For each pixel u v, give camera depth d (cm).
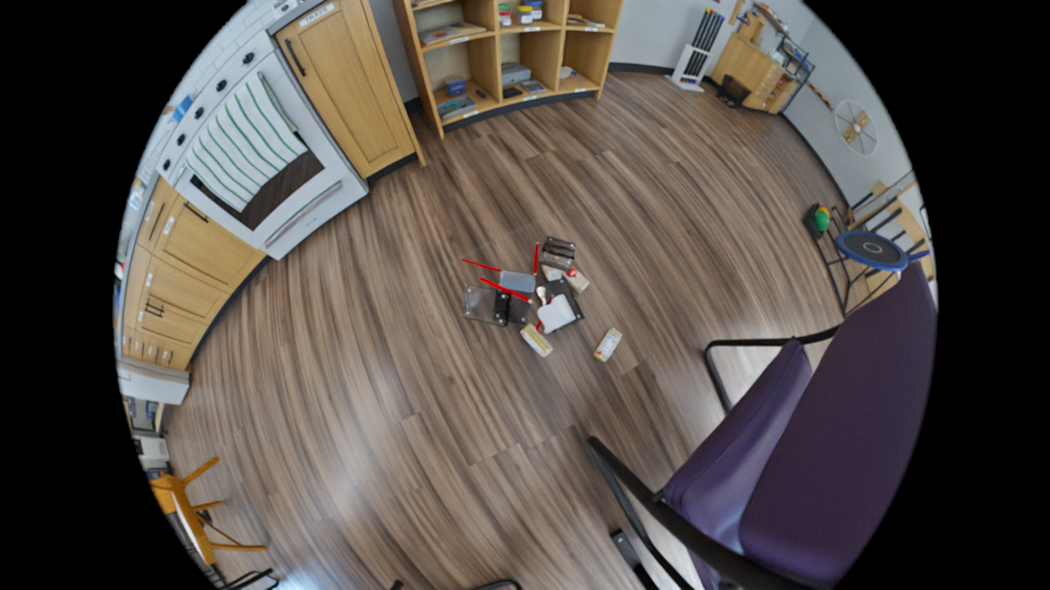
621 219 90.4
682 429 70.5
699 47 94.8
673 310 81.3
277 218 62.9
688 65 115.9
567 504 64.4
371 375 73.6
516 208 90.4
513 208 90.3
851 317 17.5
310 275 82.7
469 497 64.6
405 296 80.8
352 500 60.8
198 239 35.4
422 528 60.2
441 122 92.5
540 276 83.4
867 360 9.4
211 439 53.8
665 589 49.9
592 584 54.1
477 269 83.7
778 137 140.1
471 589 52.3
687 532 19.7
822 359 21.1
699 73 126.2
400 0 32.0
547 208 90.6
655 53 114.8
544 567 57.2
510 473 67.2
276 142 37.0
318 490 60.0
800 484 9.9
